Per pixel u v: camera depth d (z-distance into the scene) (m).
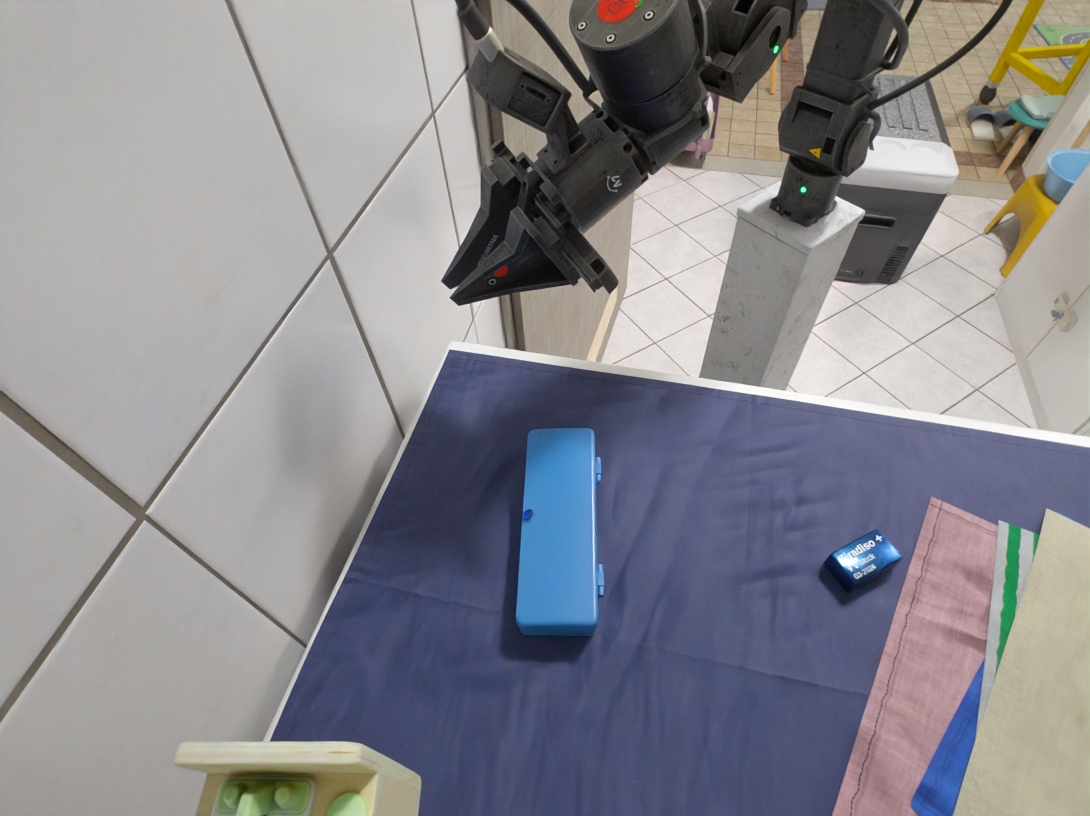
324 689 0.392
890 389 1.609
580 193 0.375
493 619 0.417
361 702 0.387
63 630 0.255
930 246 1.977
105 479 0.263
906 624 0.406
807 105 0.576
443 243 0.594
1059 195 1.723
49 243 0.222
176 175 0.272
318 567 0.456
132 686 0.295
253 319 0.339
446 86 0.541
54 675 0.252
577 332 1.267
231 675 0.372
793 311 0.733
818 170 0.630
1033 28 3.041
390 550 0.452
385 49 0.430
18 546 0.229
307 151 0.362
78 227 0.232
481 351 0.578
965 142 2.374
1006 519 0.453
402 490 0.484
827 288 0.765
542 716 0.378
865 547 0.423
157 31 0.251
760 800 0.348
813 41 3.006
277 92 0.328
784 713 0.376
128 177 0.249
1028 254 1.662
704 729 0.371
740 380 0.857
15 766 0.241
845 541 0.446
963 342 1.707
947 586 0.421
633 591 0.427
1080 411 1.358
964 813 0.337
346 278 0.429
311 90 0.356
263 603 0.393
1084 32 2.985
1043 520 0.448
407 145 0.489
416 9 0.464
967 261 1.926
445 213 0.587
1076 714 0.366
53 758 0.258
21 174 0.209
